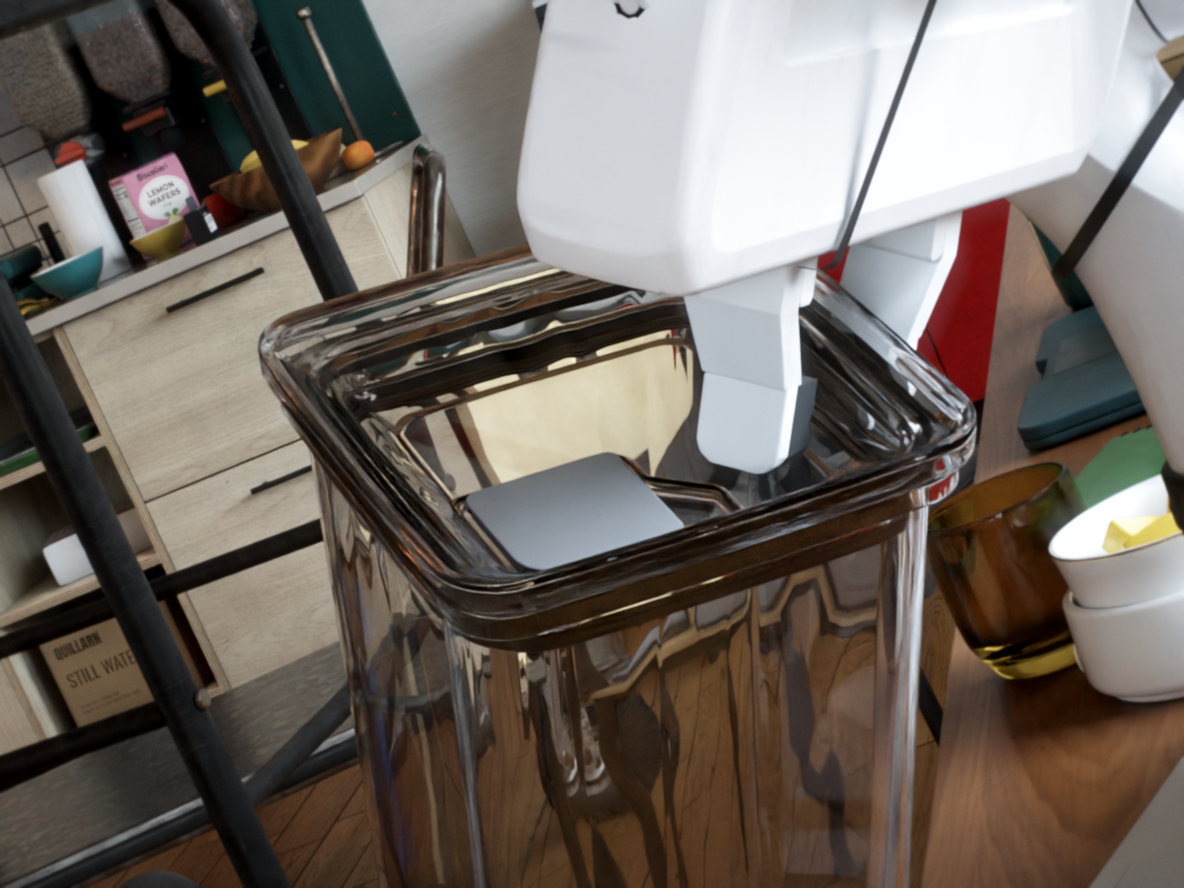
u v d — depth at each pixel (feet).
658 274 1.726
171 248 19.002
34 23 7.043
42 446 6.567
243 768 13.891
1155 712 4.386
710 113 1.694
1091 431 6.235
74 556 19.454
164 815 13.725
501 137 20.155
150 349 18.778
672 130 1.696
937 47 1.952
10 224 20.771
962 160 2.031
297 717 14.451
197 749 6.674
